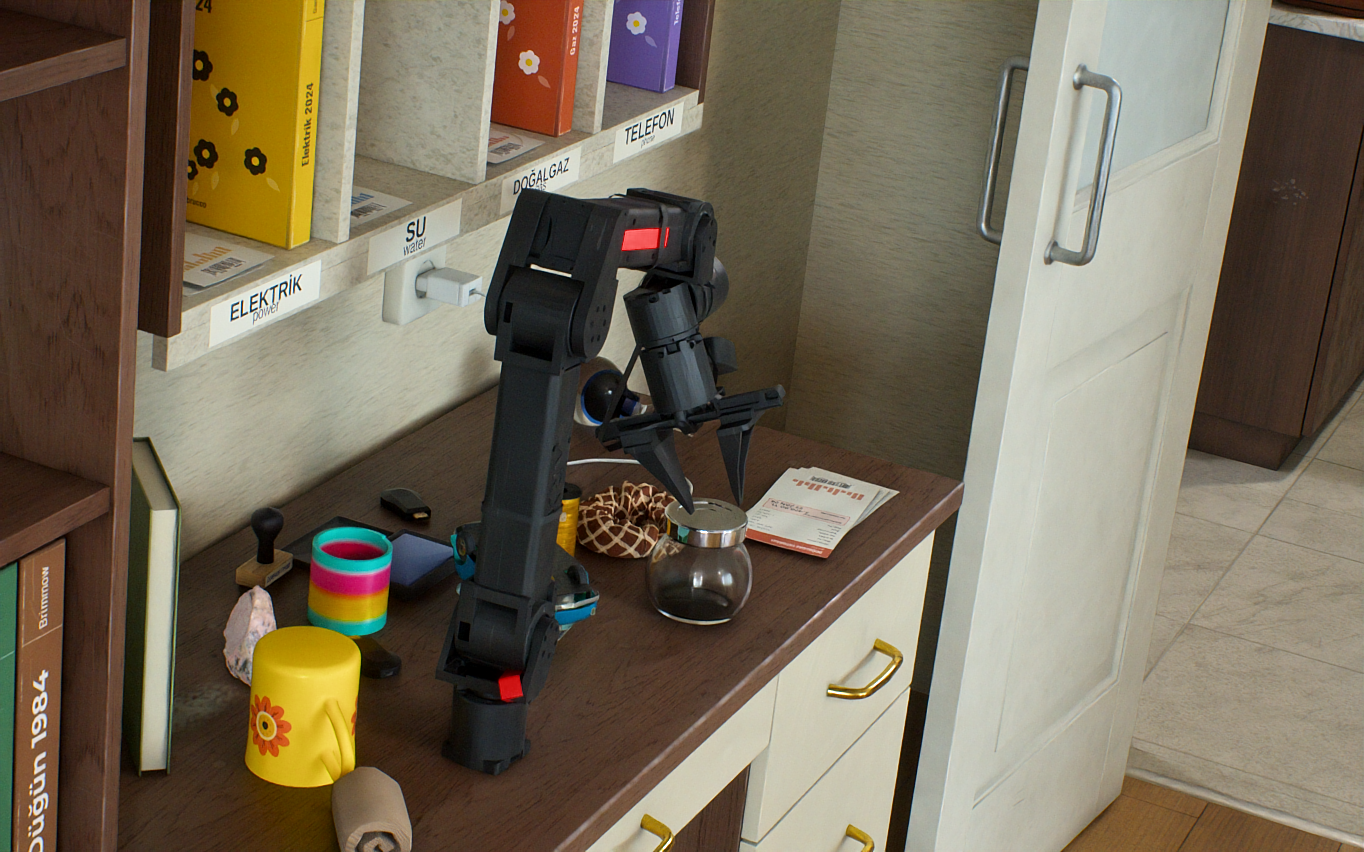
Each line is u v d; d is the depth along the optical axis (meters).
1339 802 3.931
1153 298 3.378
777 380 3.866
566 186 2.507
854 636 2.723
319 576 2.368
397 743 2.210
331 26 2.101
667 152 3.307
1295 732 4.126
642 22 2.688
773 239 3.711
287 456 2.649
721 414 2.367
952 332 3.789
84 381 1.770
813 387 3.907
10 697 1.787
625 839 2.272
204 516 2.536
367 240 2.193
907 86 3.714
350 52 2.100
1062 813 3.649
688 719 2.304
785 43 3.571
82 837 1.886
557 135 2.510
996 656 3.246
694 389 2.353
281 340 2.583
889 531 2.728
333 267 2.154
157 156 1.921
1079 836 3.753
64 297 1.757
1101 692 3.659
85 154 1.717
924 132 3.722
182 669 2.288
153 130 1.916
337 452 2.739
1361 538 4.880
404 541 2.543
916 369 3.829
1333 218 4.950
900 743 2.980
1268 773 3.991
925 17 3.674
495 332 2.118
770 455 2.883
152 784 2.106
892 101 3.729
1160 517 3.657
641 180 3.257
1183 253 3.430
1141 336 3.404
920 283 3.789
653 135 2.657
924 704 3.972
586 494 2.731
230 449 2.548
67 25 1.689
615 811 2.172
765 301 3.743
